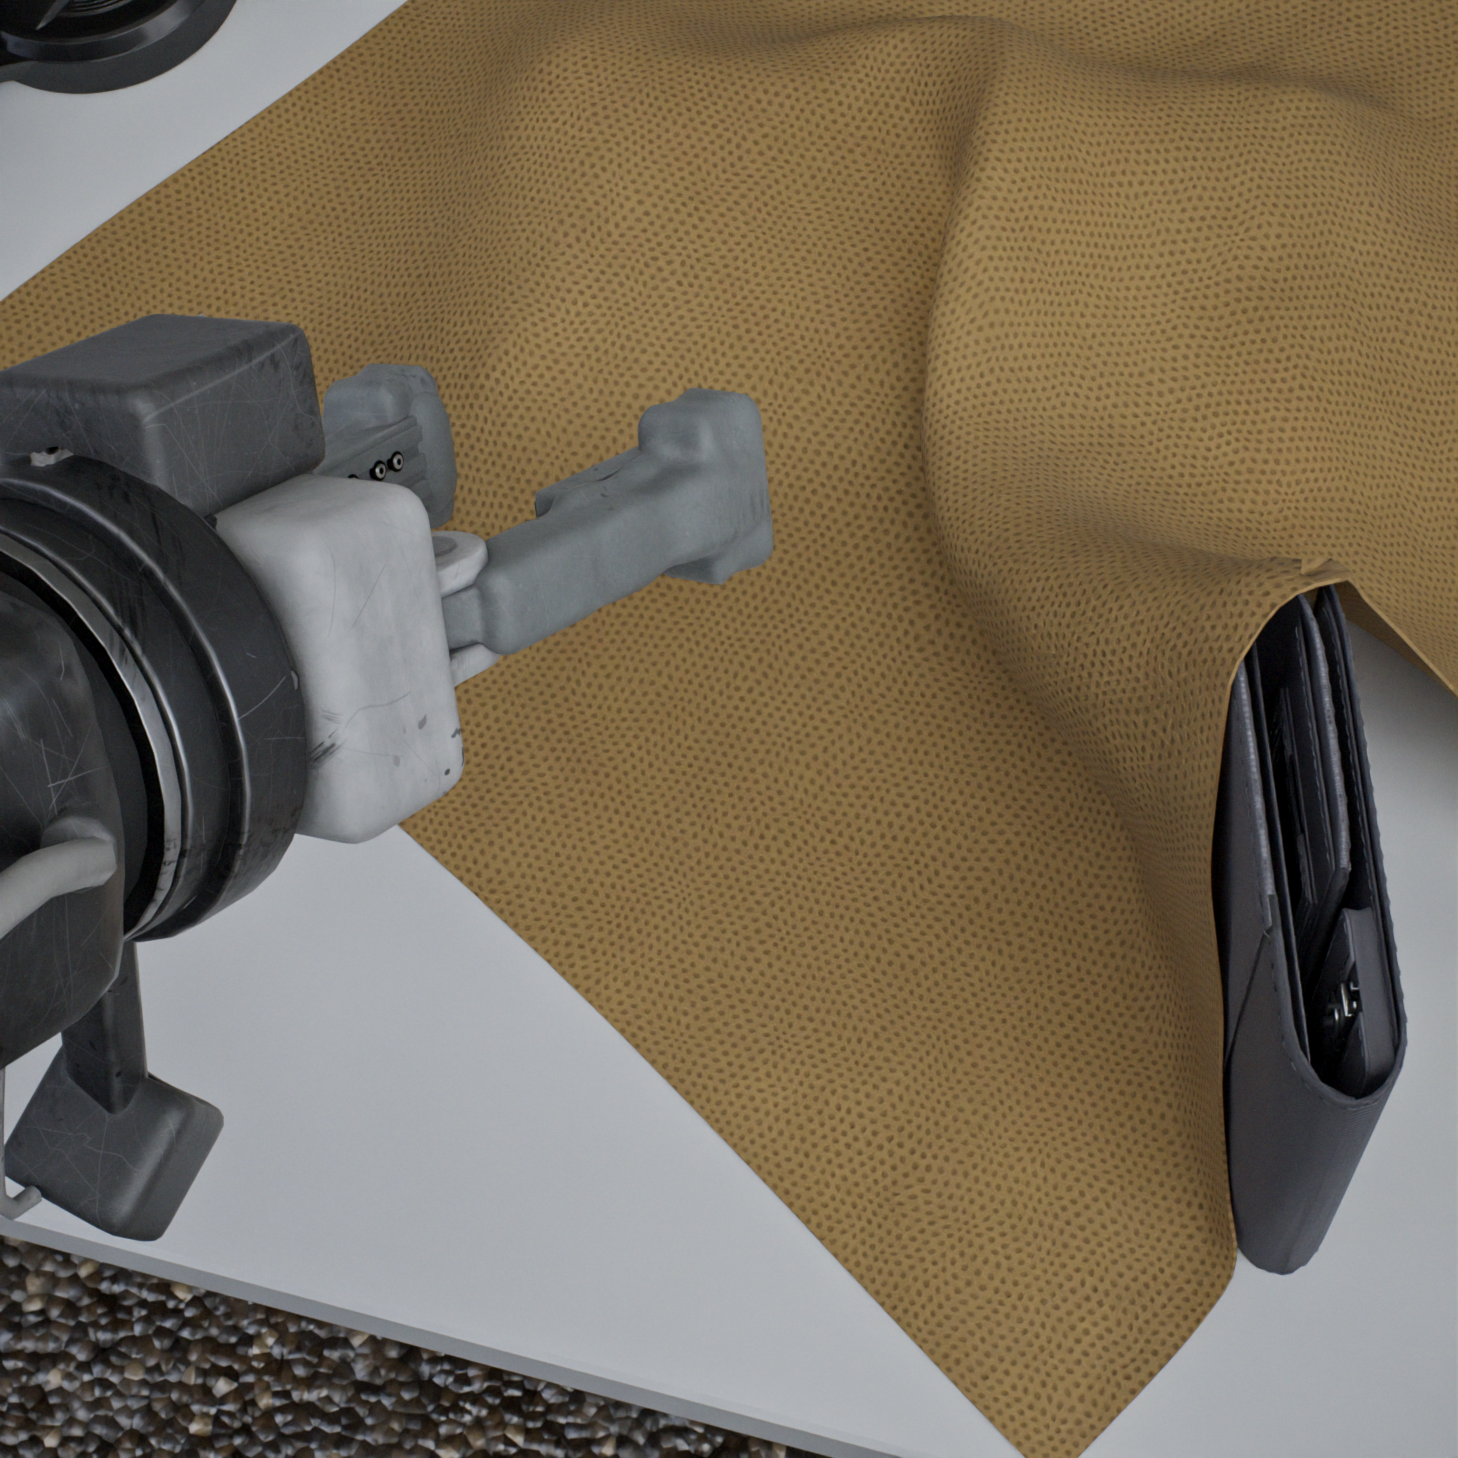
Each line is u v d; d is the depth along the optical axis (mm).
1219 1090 494
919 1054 539
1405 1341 513
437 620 414
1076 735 500
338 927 559
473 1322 525
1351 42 627
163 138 640
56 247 630
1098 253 560
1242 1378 512
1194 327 562
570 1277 527
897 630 570
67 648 366
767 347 570
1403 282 582
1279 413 557
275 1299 541
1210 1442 508
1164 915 528
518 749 571
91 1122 444
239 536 399
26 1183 444
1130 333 559
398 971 554
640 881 558
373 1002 552
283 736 393
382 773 408
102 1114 445
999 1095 535
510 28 627
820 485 569
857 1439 513
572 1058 545
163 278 623
